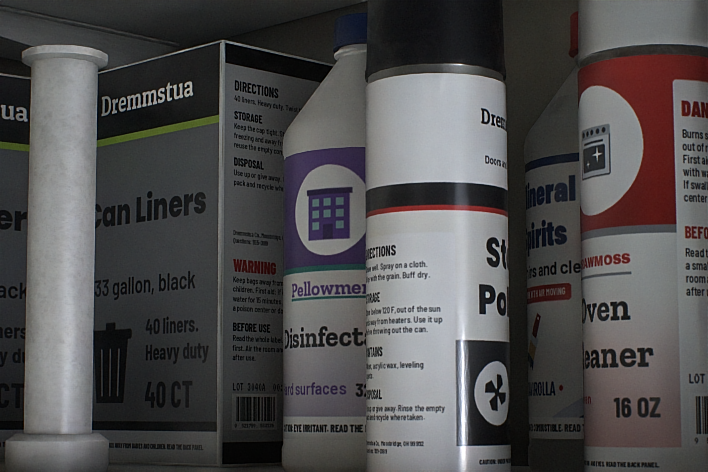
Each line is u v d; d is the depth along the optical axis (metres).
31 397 0.842
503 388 0.680
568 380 0.773
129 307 0.988
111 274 1.005
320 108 0.804
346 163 0.787
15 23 1.078
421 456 0.662
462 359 0.666
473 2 0.688
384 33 0.693
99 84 1.030
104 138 1.022
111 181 1.012
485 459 0.666
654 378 0.629
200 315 0.938
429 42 0.681
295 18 1.104
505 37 0.989
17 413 1.021
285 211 0.818
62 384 0.839
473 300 0.671
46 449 0.826
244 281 0.941
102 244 1.014
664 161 0.637
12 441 0.835
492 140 0.686
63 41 1.106
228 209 0.937
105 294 1.007
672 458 0.624
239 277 0.939
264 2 1.061
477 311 0.671
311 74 0.997
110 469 0.886
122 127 1.009
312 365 0.785
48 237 0.848
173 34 1.150
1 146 1.031
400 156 0.680
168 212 0.968
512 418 0.961
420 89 0.679
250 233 0.948
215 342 0.926
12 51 1.201
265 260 0.955
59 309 0.843
